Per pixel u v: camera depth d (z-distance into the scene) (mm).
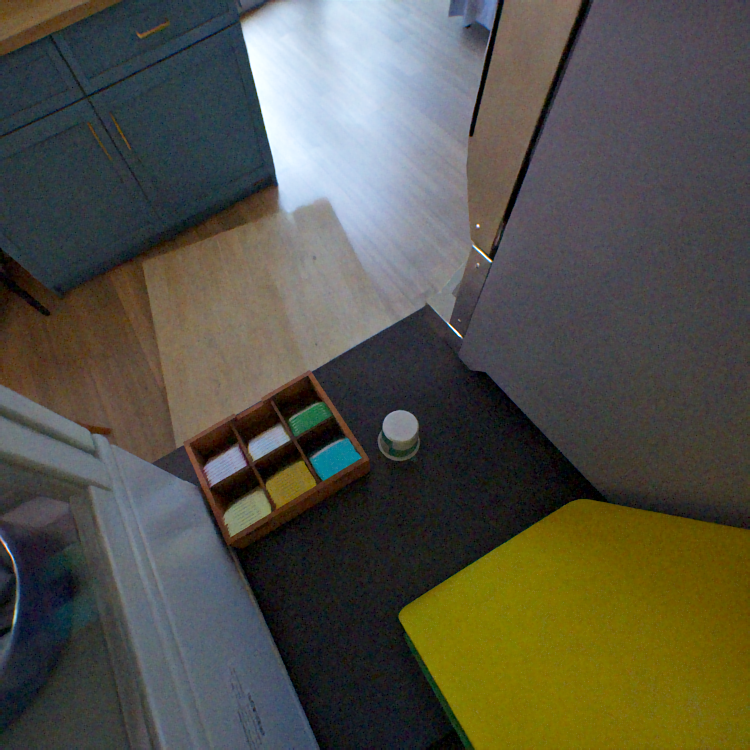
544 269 397
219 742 281
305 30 2742
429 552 535
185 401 1576
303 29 2751
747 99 224
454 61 2365
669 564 345
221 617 395
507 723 289
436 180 2018
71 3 1333
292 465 563
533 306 436
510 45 319
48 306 2073
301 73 2560
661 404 361
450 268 1790
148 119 1654
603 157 299
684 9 228
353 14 2725
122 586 275
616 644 301
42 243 1818
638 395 377
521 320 465
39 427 289
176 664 281
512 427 586
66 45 1386
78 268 1976
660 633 292
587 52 276
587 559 404
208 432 586
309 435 580
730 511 360
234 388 1566
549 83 307
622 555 384
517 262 424
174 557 368
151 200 1894
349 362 672
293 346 1604
